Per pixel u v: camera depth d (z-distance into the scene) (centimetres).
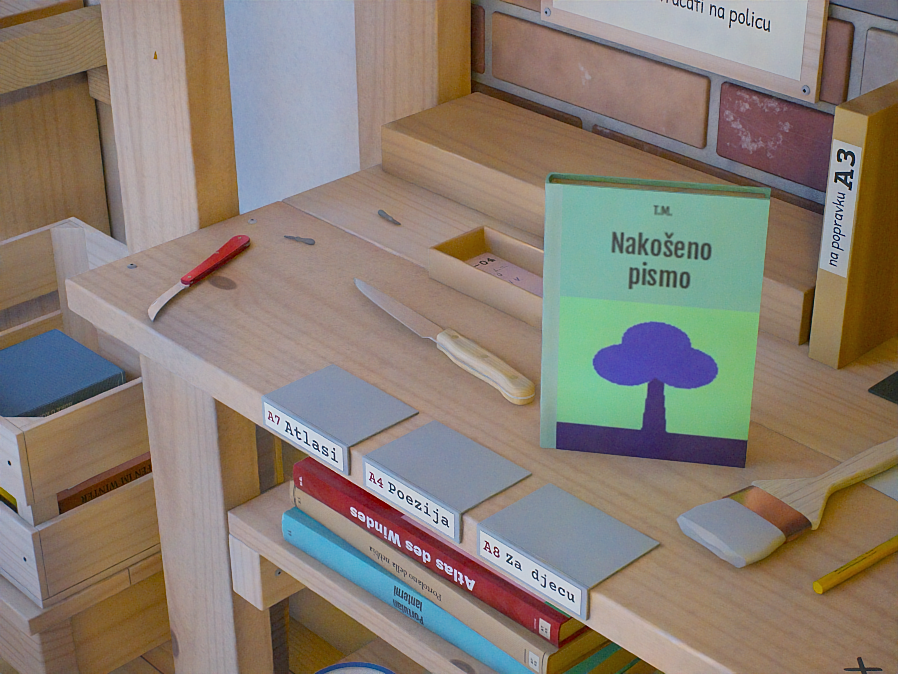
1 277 188.4
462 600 131.5
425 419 111.4
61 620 162.8
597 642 129.6
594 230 100.0
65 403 179.3
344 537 142.2
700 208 98.0
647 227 99.3
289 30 174.2
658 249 99.8
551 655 125.4
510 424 110.7
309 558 145.5
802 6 125.1
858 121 108.2
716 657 89.7
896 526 100.2
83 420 156.5
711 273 99.9
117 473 167.2
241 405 116.7
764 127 132.7
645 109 141.3
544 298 102.9
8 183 203.2
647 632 92.5
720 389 103.5
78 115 206.8
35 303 212.2
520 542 98.7
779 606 93.5
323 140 176.4
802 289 118.0
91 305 128.3
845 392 114.0
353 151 173.2
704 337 102.0
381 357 118.8
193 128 134.2
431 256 128.6
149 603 173.5
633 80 141.2
